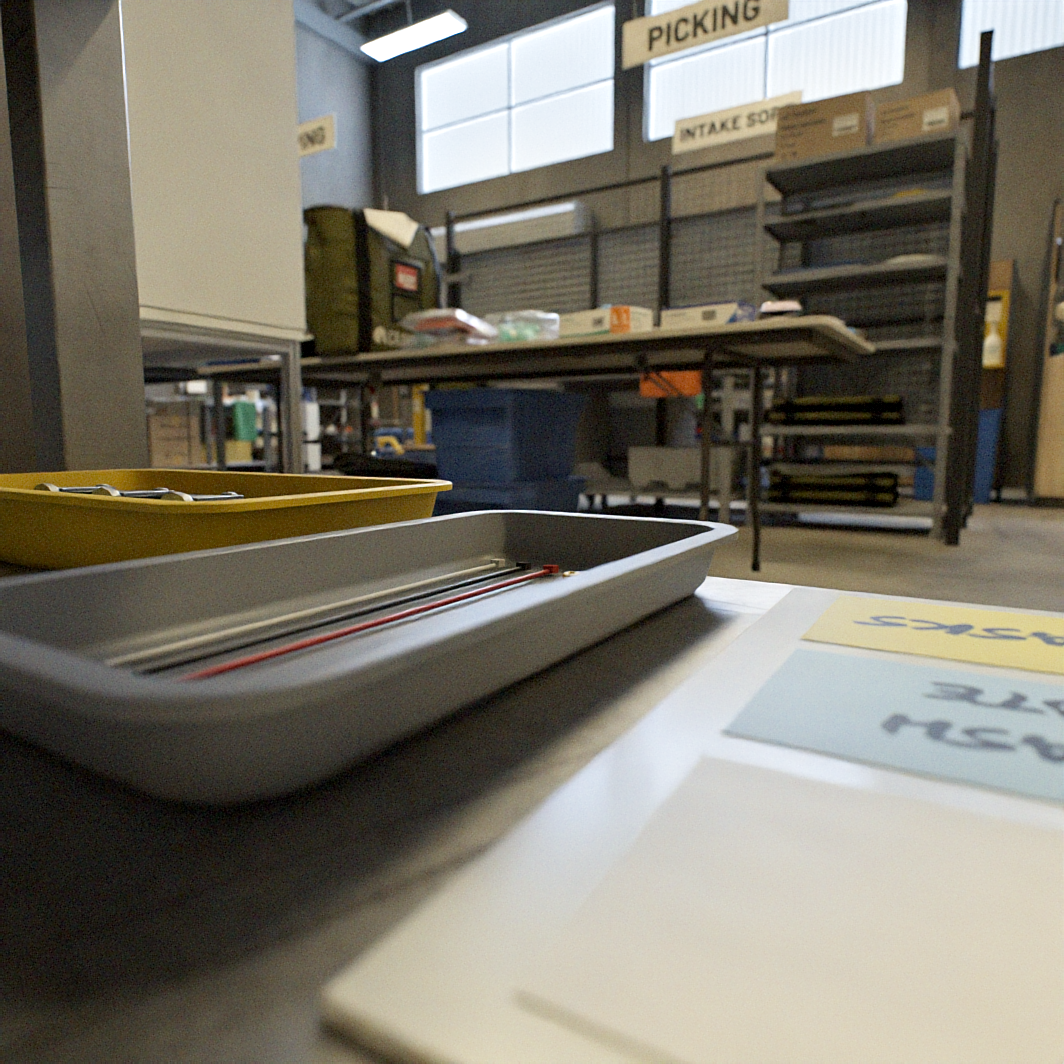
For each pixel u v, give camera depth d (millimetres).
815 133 3488
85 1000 95
